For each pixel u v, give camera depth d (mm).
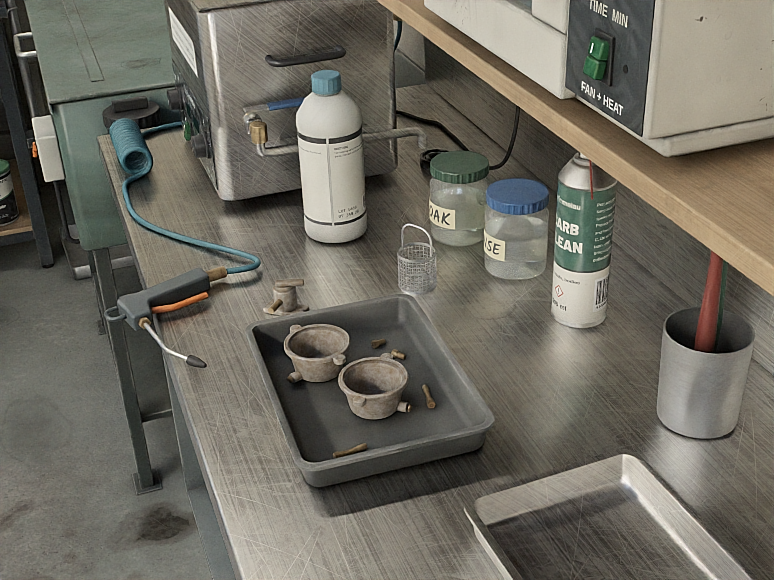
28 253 3357
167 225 1491
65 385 2726
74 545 2224
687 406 1027
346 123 1340
